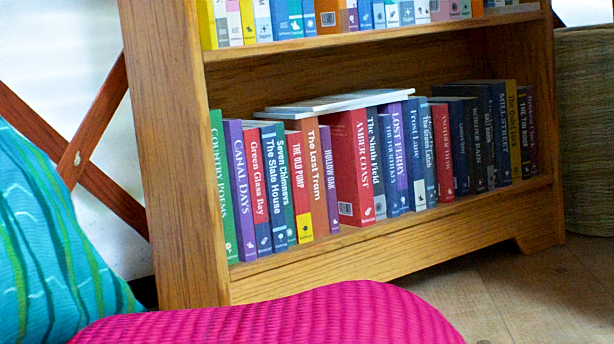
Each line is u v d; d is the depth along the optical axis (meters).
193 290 1.373
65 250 0.377
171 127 1.332
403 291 0.404
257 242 1.368
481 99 1.647
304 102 1.504
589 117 1.771
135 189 1.599
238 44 1.332
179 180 1.343
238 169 1.333
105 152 1.565
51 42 1.495
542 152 1.786
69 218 0.389
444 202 1.614
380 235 1.497
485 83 1.686
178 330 0.372
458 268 1.708
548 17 1.718
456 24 1.570
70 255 0.381
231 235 1.347
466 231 1.633
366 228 1.488
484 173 1.669
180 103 1.297
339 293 0.389
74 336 0.378
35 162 0.387
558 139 1.763
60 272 0.370
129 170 1.590
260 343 0.350
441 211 1.581
